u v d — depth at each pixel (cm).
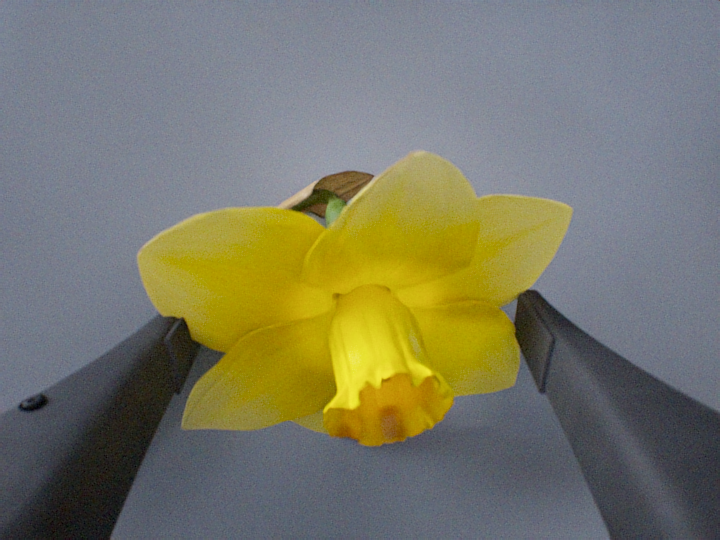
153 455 15.1
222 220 8.9
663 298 14.8
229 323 10.8
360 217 8.6
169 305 10.1
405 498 15.1
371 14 14.4
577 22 14.4
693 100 14.5
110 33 14.4
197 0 14.4
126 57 14.4
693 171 14.6
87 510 6.2
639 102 14.5
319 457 15.1
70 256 14.8
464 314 11.5
